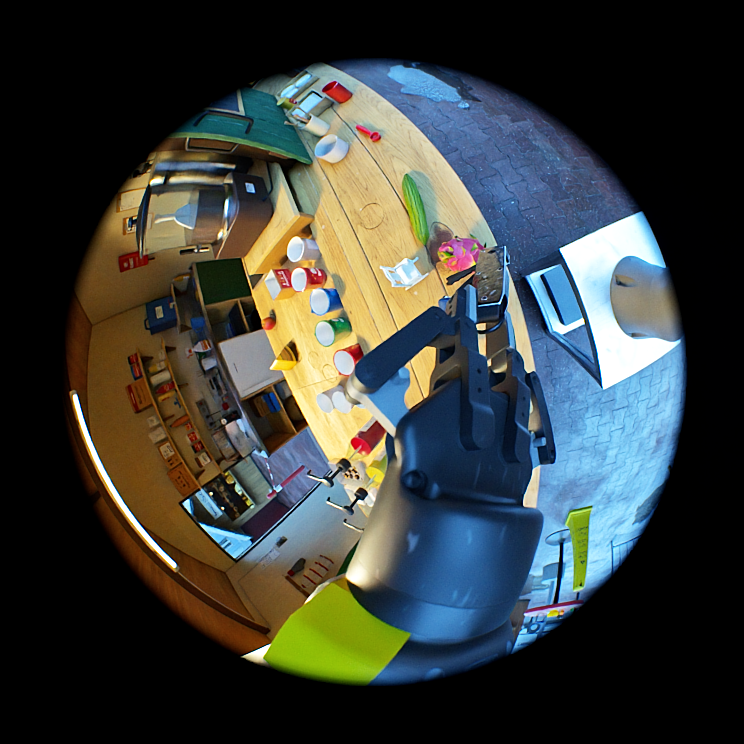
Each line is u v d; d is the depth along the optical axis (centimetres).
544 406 9.6
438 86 41.5
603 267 25.8
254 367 175.6
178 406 148.2
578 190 46.5
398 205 38.0
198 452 154.3
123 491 67.9
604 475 88.8
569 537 116.3
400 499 5.7
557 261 37.5
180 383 154.5
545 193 62.6
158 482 106.7
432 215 35.7
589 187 39.4
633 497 61.7
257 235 50.7
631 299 19.4
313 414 93.9
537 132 36.6
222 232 40.5
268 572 123.0
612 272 24.3
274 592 98.4
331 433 92.2
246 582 107.0
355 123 29.6
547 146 40.2
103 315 72.5
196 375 171.3
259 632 49.6
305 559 138.7
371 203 40.6
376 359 7.4
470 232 33.5
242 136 19.8
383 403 7.6
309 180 44.7
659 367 43.9
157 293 127.6
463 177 85.0
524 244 86.6
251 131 21.6
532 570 164.4
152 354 130.4
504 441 7.6
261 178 41.1
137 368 105.6
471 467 6.9
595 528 95.0
